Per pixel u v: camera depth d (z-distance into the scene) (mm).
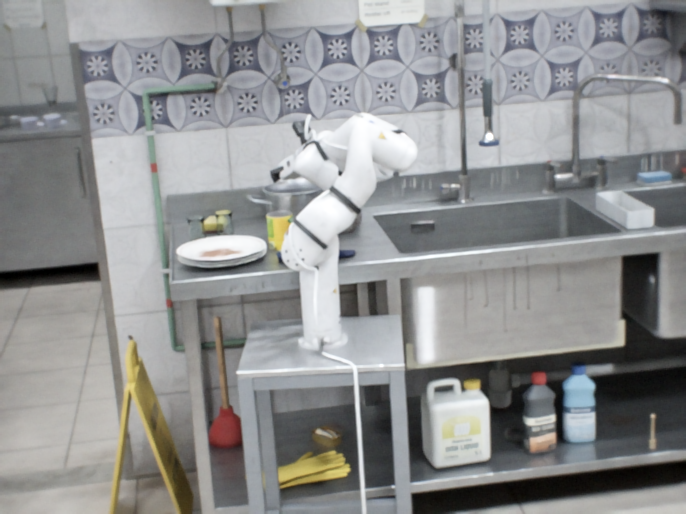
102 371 4801
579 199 3567
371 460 3392
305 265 2641
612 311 3216
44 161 5886
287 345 2807
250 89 3511
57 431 4226
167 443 3501
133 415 3747
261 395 3023
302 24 3481
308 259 2636
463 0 3471
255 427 2690
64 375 4784
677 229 3151
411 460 3376
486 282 3133
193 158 3543
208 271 3028
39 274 6332
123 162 3514
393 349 2734
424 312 3130
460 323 3155
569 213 3613
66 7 3365
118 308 3639
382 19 3505
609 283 3191
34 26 6364
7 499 3724
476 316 3157
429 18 3535
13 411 4440
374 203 3642
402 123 3613
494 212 3606
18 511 3638
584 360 3944
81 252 6046
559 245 3071
